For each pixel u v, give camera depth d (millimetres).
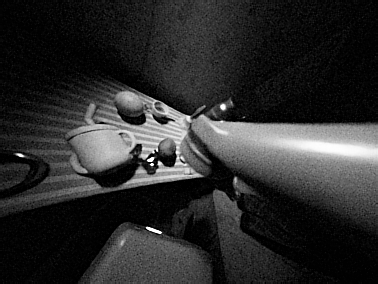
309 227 482
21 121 171
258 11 258
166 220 948
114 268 150
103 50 296
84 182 182
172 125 395
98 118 230
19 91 182
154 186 978
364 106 502
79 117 210
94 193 186
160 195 988
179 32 269
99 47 290
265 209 594
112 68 337
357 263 400
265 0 247
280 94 519
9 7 251
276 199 53
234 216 787
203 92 460
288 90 500
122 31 263
